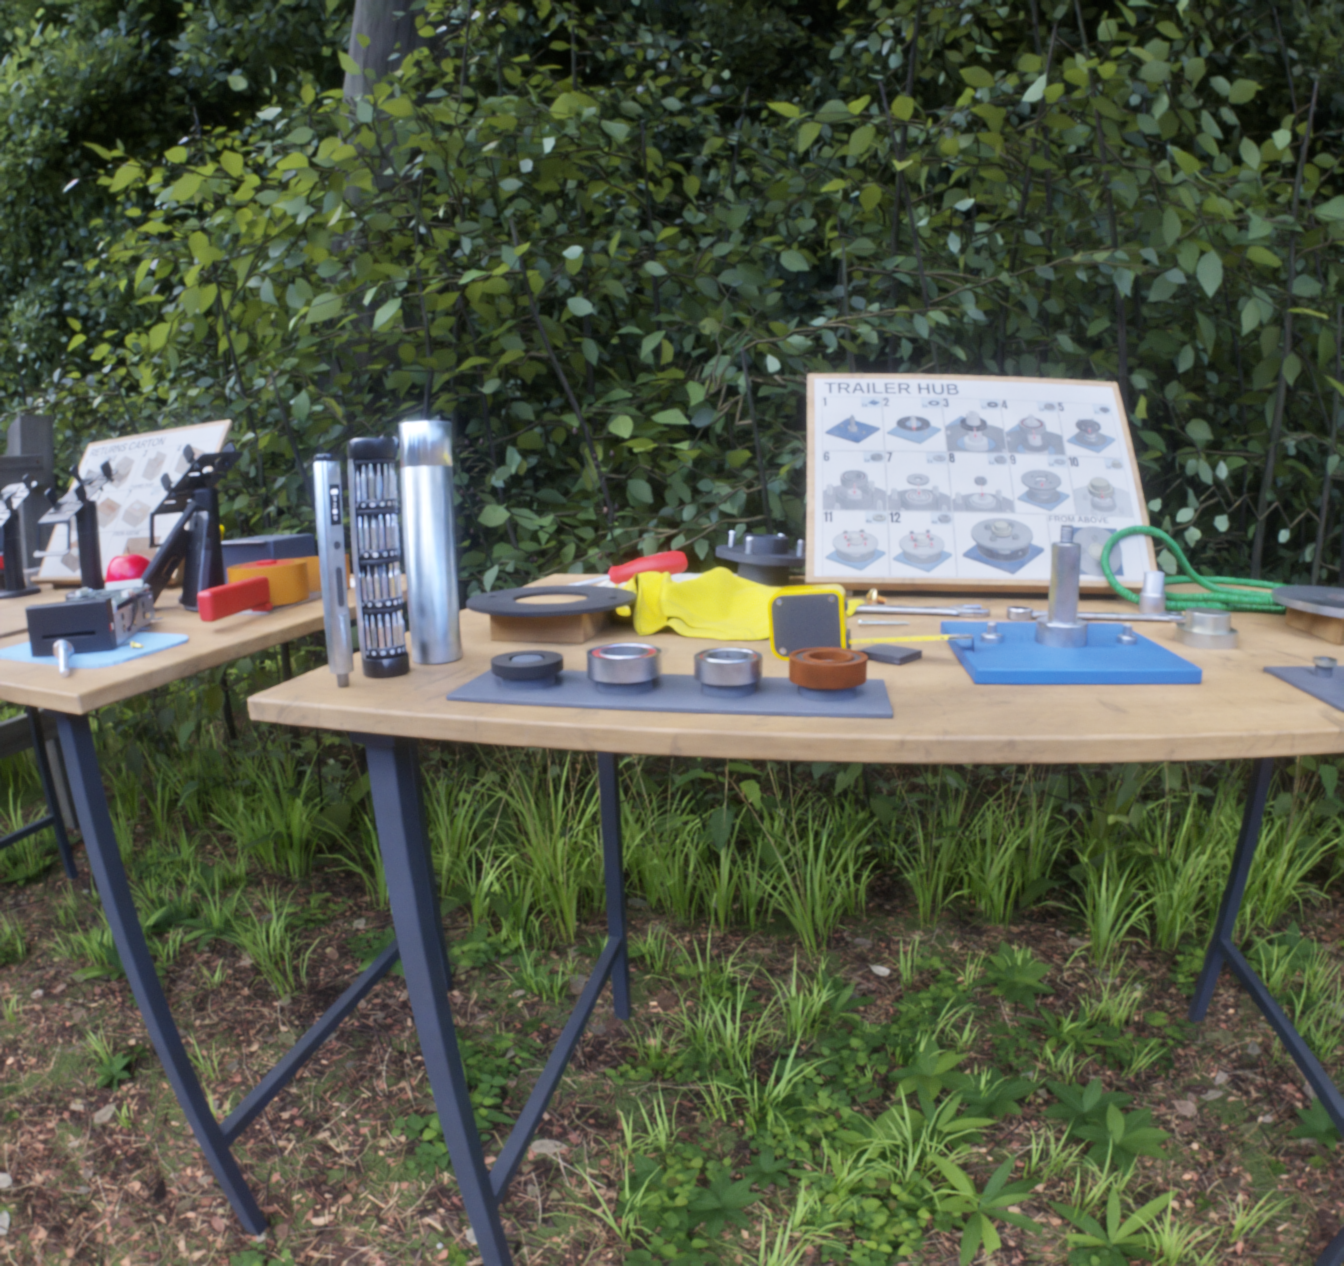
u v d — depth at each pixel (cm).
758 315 467.4
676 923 152.6
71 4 420.5
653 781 172.5
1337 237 113.7
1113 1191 70.0
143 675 57.4
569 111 132.5
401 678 56.6
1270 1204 58.5
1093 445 91.3
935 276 154.9
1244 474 173.1
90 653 62.6
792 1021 117.5
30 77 391.5
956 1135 80.6
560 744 46.4
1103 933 125.9
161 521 115.6
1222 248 117.8
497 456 278.7
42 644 60.0
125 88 435.4
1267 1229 57.7
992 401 96.1
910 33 159.5
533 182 249.9
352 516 54.7
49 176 476.8
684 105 462.5
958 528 90.1
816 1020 118.9
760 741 44.1
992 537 88.9
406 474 58.5
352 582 112.4
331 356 252.0
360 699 50.9
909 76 155.4
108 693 53.3
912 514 91.8
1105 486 88.8
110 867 58.9
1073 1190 75.0
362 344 182.5
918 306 178.1
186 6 376.3
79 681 53.7
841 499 94.2
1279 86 267.0
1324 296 140.5
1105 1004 113.1
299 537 112.9
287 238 168.7
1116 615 72.5
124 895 60.2
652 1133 93.3
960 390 97.6
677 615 73.1
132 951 60.0
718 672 48.8
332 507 51.4
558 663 52.6
